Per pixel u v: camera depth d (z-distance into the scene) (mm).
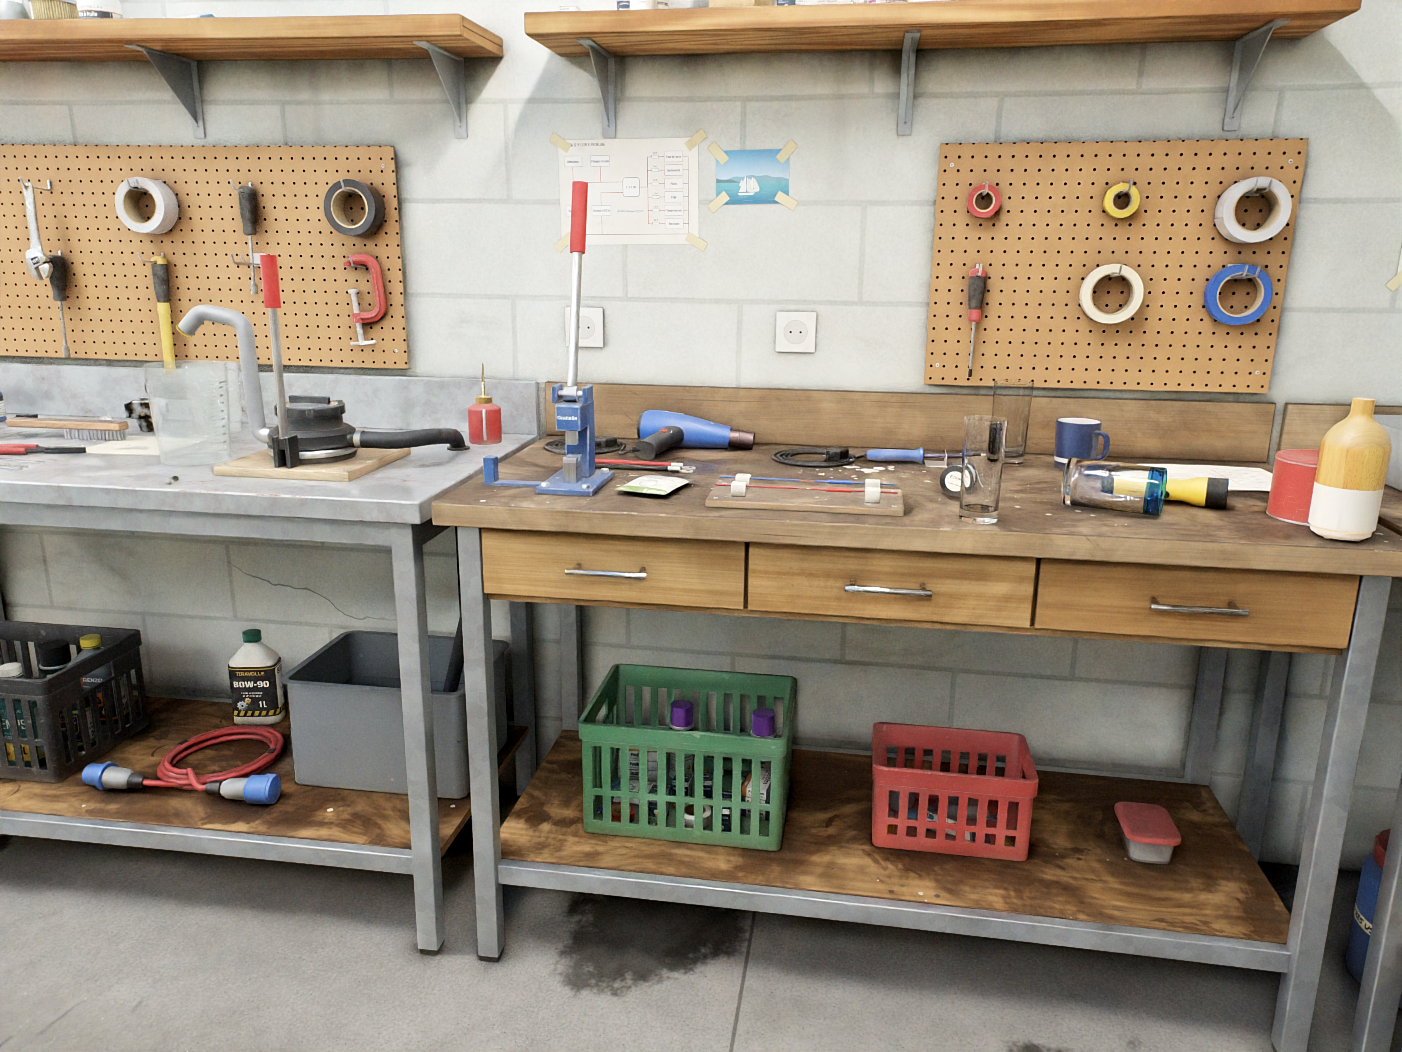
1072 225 2018
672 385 2237
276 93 2226
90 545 2585
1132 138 1983
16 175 2345
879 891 1844
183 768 2255
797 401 2194
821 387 2196
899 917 1805
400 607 1792
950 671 2309
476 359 2303
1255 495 1801
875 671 2337
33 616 2666
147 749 2338
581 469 1816
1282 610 1553
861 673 2344
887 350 2155
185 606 2587
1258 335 2014
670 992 1877
